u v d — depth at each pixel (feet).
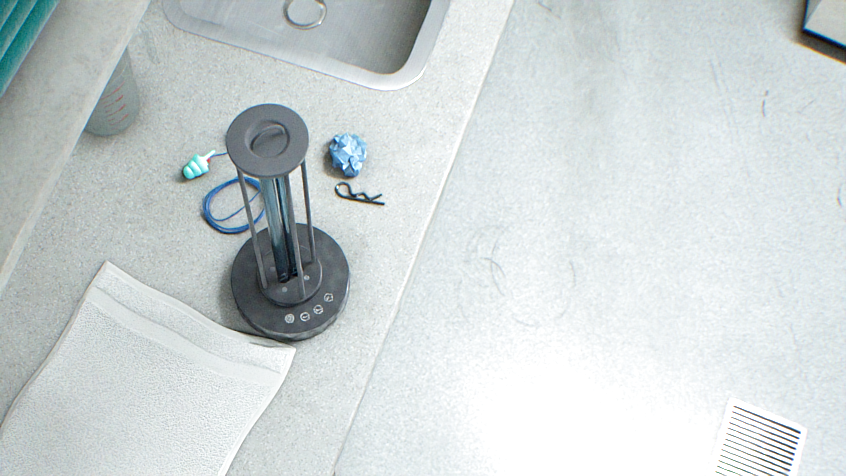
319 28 6.168
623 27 8.641
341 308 4.966
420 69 5.318
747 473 7.633
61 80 3.832
